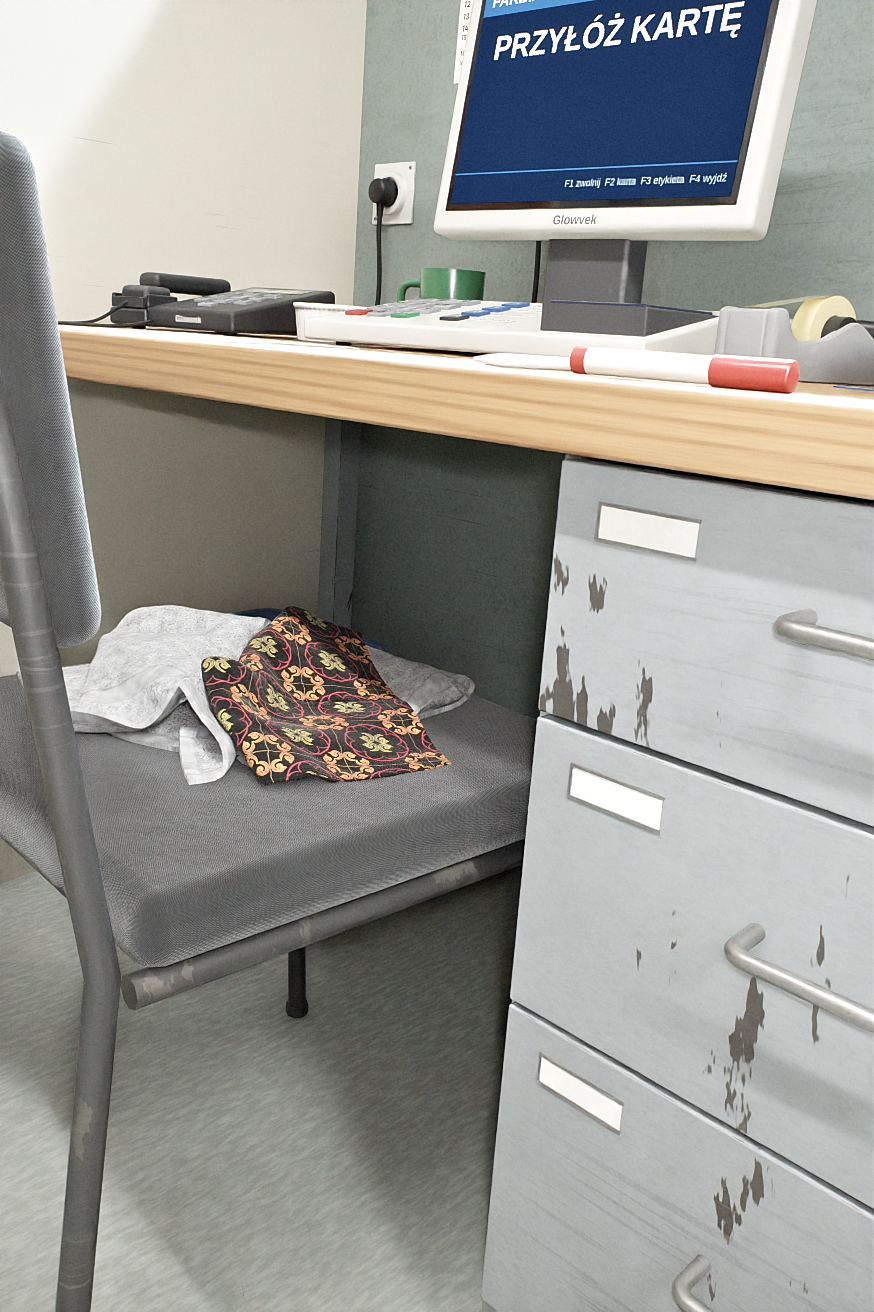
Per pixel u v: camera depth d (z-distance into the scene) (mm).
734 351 884
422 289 1381
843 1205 582
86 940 569
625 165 1071
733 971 608
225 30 1465
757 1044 604
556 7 1123
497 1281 781
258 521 1693
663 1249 672
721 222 1011
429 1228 983
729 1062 619
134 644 875
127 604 1562
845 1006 525
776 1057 597
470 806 743
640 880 643
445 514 1654
